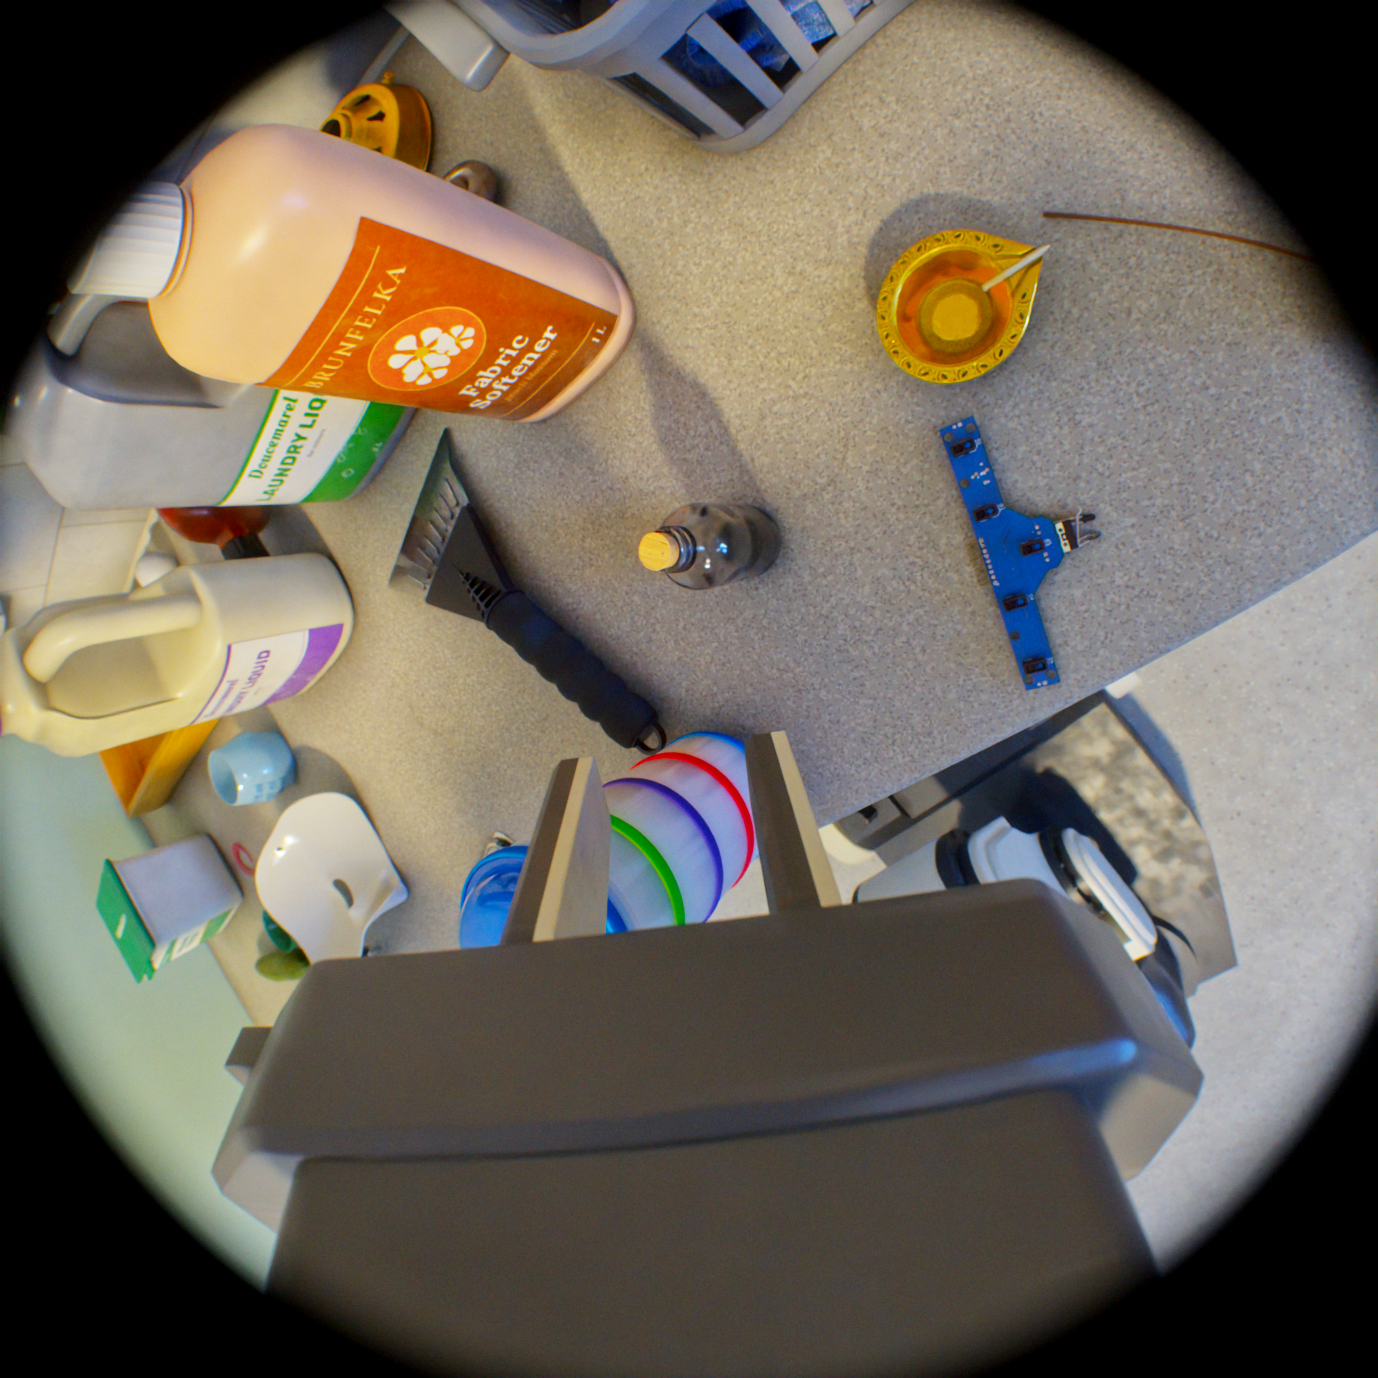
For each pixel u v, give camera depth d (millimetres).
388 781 548
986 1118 56
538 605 428
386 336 247
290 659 483
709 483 354
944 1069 58
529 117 349
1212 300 234
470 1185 56
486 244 248
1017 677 306
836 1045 62
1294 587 907
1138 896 963
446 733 499
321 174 184
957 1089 57
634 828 263
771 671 364
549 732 450
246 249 181
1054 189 250
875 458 313
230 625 423
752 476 343
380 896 570
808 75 264
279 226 181
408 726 518
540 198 359
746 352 328
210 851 740
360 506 486
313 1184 56
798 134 290
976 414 288
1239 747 992
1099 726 939
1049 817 1001
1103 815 963
